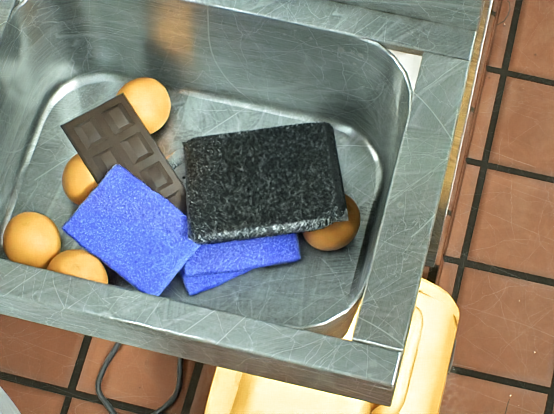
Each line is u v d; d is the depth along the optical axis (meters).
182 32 1.276
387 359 1.105
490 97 2.132
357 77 1.267
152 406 1.953
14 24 1.242
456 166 1.759
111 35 1.307
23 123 1.310
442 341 1.757
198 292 1.268
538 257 2.030
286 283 1.276
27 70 1.293
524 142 2.102
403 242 1.143
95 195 1.249
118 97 1.288
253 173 1.274
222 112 1.343
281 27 1.234
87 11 1.280
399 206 1.156
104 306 1.125
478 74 1.976
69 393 1.962
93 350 1.985
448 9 1.201
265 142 1.305
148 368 1.974
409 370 1.658
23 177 1.319
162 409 1.943
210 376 1.968
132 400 1.956
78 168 1.268
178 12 1.252
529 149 2.097
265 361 1.119
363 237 1.292
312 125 1.316
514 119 2.117
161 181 1.271
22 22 1.253
